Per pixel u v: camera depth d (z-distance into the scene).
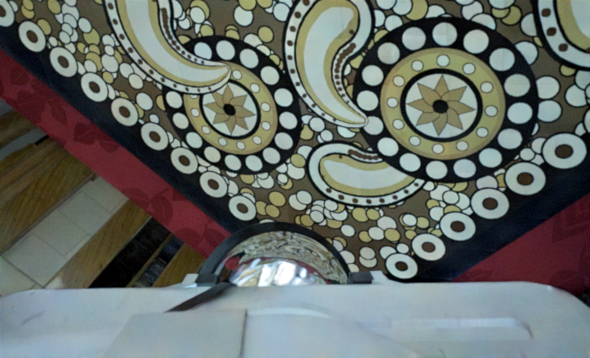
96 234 0.521
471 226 0.290
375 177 0.295
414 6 0.242
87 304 0.181
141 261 1.117
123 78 0.317
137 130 0.334
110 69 0.317
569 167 0.256
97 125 0.342
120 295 0.189
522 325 0.162
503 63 0.242
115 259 1.087
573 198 0.263
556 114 0.246
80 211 1.143
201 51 0.290
